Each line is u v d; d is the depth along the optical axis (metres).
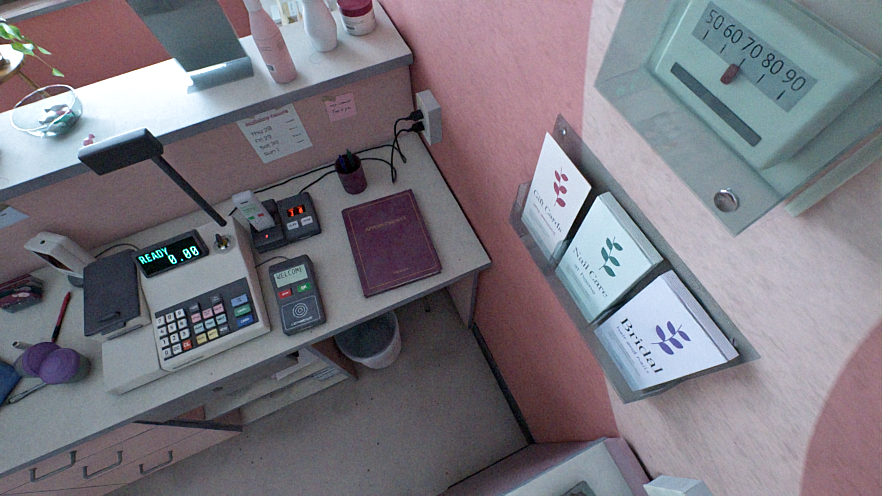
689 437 0.486
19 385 0.880
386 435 1.498
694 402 0.450
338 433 1.506
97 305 0.861
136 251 0.880
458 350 1.643
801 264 0.273
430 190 1.106
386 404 1.551
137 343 0.870
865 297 0.242
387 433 1.501
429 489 1.410
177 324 0.880
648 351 0.461
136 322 0.867
